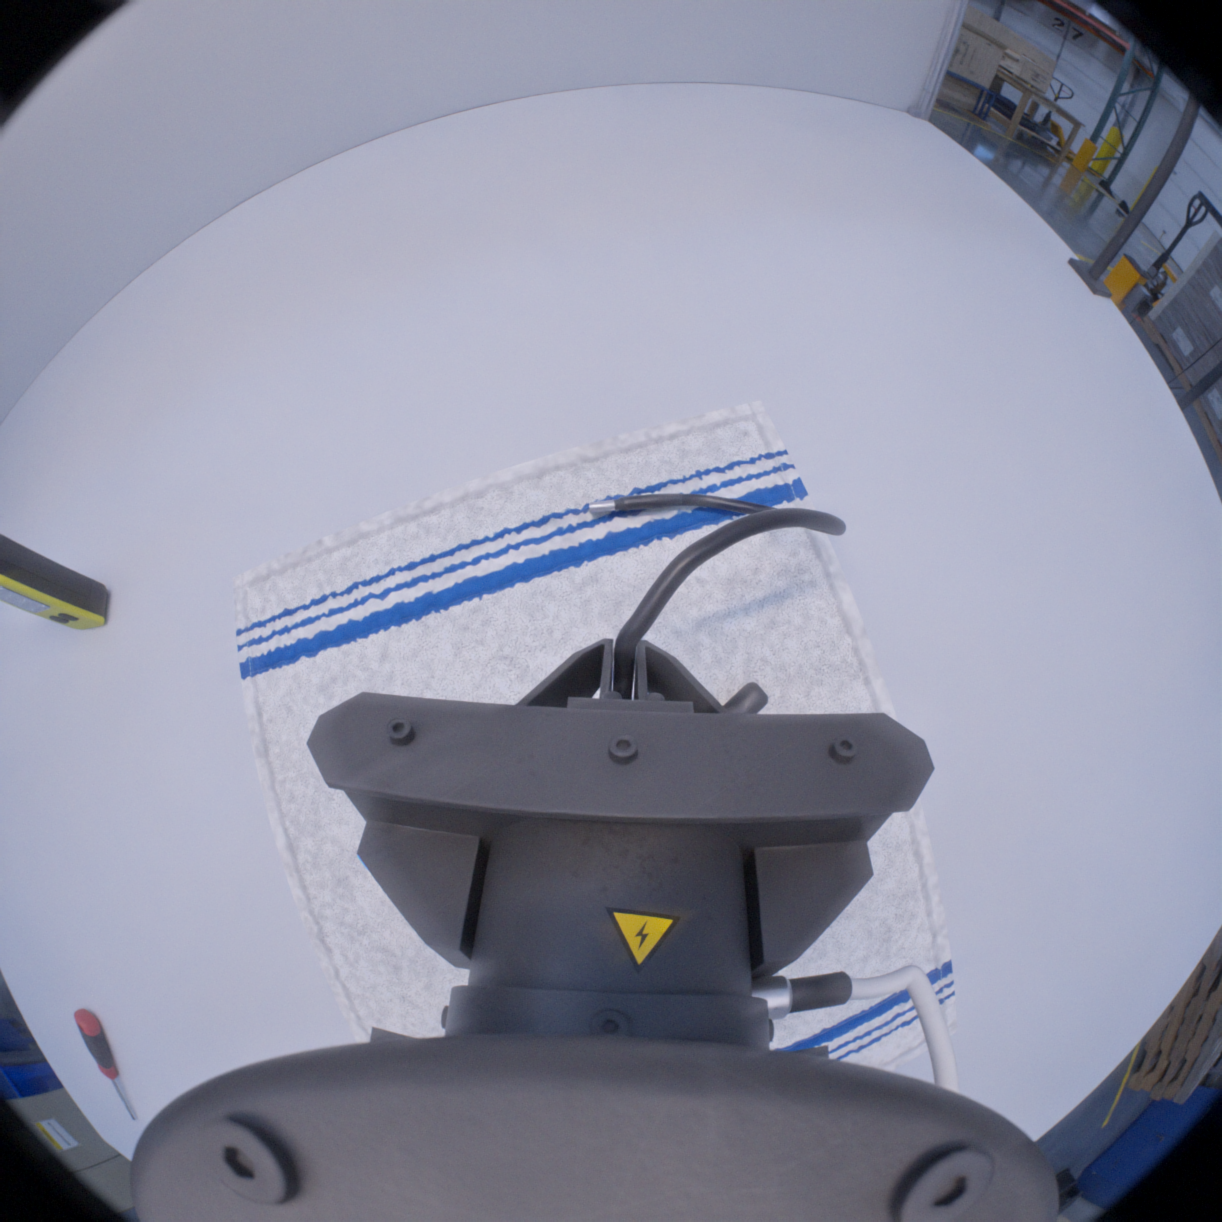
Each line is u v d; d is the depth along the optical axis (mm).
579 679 150
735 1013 64
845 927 212
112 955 192
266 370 301
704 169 351
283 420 288
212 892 216
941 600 253
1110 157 1735
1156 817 208
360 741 82
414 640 250
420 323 303
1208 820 196
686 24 320
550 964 70
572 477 269
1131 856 204
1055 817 219
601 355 291
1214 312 731
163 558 268
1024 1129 138
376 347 299
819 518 163
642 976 67
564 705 148
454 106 397
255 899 217
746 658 246
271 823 227
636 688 137
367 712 87
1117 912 193
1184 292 902
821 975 89
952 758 232
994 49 1116
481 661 247
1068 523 264
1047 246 360
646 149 362
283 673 246
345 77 287
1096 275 329
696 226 325
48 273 236
